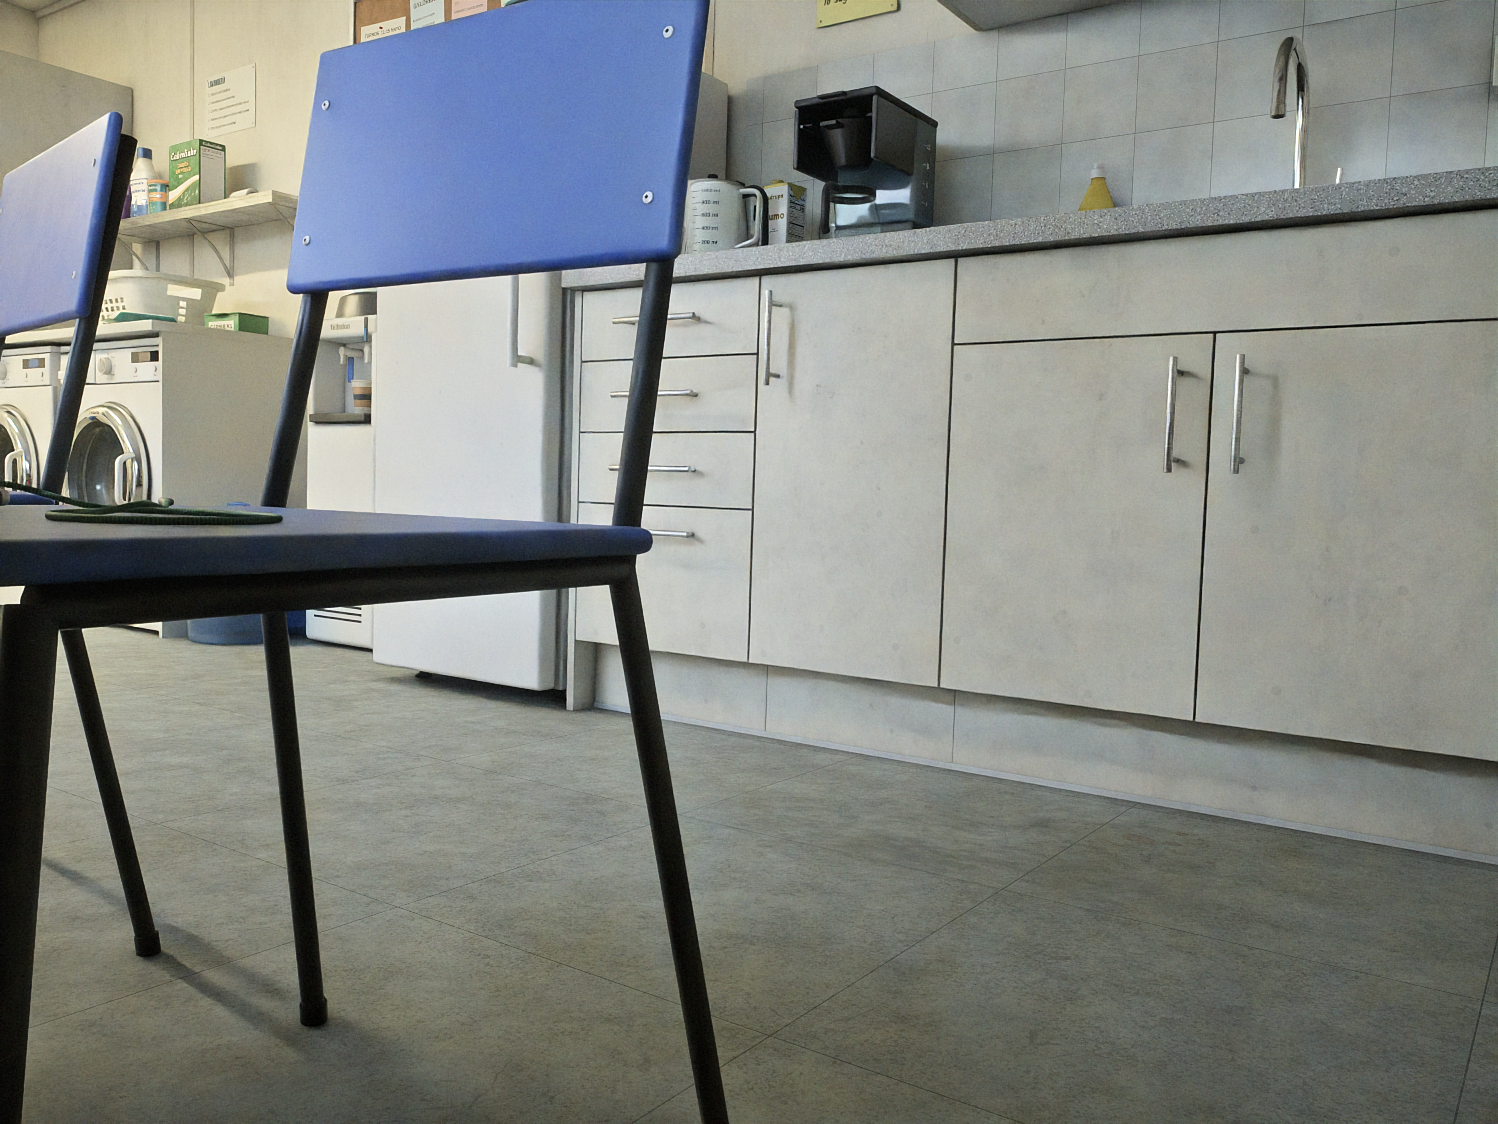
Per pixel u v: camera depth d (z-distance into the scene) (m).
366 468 3.212
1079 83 2.440
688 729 2.356
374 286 0.904
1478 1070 1.026
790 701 2.275
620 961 1.203
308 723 2.303
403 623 2.745
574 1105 0.922
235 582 0.516
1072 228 1.825
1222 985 1.189
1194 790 1.851
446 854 1.528
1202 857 1.615
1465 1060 1.044
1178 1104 0.952
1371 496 1.639
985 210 2.565
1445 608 1.593
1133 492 1.825
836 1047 1.032
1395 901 1.459
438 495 2.663
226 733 2.193
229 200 3.758
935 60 2.621
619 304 2.401
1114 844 1.663
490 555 0.622
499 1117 0.902
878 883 1.466
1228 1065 1.021
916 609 2.043
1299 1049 1.055
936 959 1.233
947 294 1.991
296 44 3.929
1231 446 1.702
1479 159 2.048
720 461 2.270
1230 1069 1.014
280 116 3.991
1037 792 1.941
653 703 0.761
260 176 4.066
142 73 4.470
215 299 3.956
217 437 3.497
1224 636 1.756
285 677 0.962
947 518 2.004
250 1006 1.076
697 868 1.503
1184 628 1.788
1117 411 1.835
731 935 1.282
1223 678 1.759
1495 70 1.988
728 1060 1.002
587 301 2.450
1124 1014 1.115
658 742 0.764
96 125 1.165
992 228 1.899
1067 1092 0.966
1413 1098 0.974
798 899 1.401
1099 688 1.865
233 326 3.700
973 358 1.968
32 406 3.791
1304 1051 1.051
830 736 2.226
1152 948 1.282
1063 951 1.265
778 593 2.204
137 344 3.455
